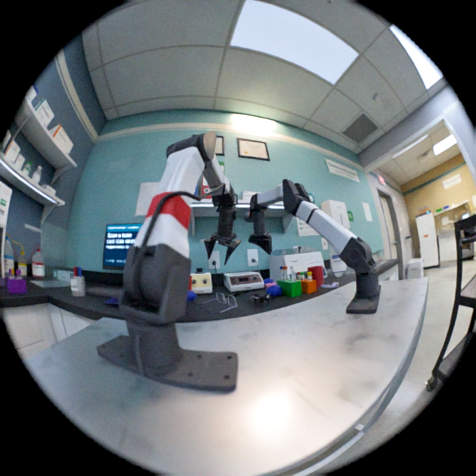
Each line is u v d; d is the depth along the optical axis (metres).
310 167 1.499
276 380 0.100
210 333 0.232
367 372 0.062
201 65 0.762
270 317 0.297
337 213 1.278
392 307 0.158
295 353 0.146
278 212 1.110
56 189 0.516
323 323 0.214
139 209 0.961
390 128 1.141
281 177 1.344
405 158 1.633
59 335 0.162
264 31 0.421
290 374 0.106
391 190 2.343
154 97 0.986
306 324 0.228
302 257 0.817
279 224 1.224
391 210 2.230
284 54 0.653
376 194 1.928
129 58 0.402
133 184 0.983
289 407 0.059
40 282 0.233
